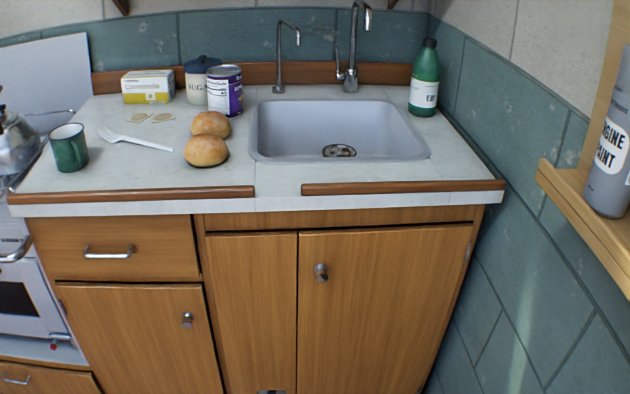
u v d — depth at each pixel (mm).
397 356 1129
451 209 896
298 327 1020
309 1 1184
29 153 968
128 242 841
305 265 914
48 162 879
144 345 1017
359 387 1196
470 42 977
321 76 1278
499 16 823
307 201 802
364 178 853
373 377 1174
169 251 862
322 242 886
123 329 980
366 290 973
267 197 789
